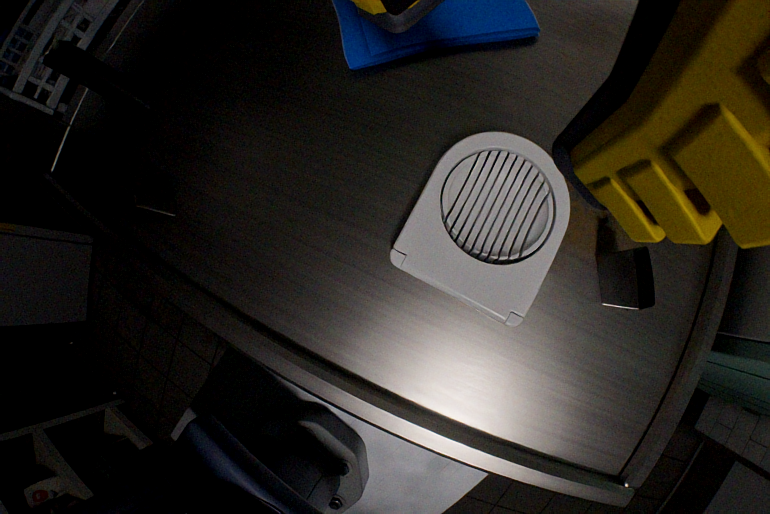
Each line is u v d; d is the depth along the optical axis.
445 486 0.394
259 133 0.264
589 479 0.192
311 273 0.249
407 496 0.401
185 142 0.277
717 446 0.623
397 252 0.215
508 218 0.222
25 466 0.640
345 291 0.244
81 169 0.307
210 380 0.455
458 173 0.216
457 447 0.208
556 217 0.201
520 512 0.975
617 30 0.221
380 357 0.238
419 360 0.233
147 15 0.313
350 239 0.246
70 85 0.574
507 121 0.234
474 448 0.206
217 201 0.266
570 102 0.226
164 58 0.295
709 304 0.185
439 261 0.211
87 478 0.749
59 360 1.141
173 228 0.272
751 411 0.538
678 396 0.183
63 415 0.887
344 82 0.255
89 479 0.753
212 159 0.270
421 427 0.213
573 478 0.193
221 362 0.454
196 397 0.458
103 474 0.826
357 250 0.245
